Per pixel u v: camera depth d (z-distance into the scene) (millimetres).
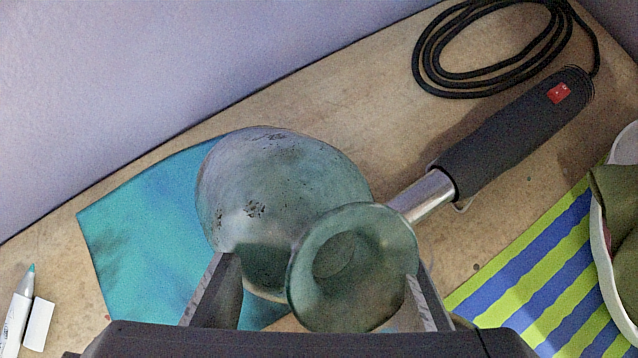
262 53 320
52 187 286
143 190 312
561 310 293
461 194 292
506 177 334
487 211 322
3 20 165
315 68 363
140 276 287
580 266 307
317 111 347
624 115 370
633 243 282
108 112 267
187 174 319
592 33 403
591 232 300
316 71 362
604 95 377
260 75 342
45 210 300
